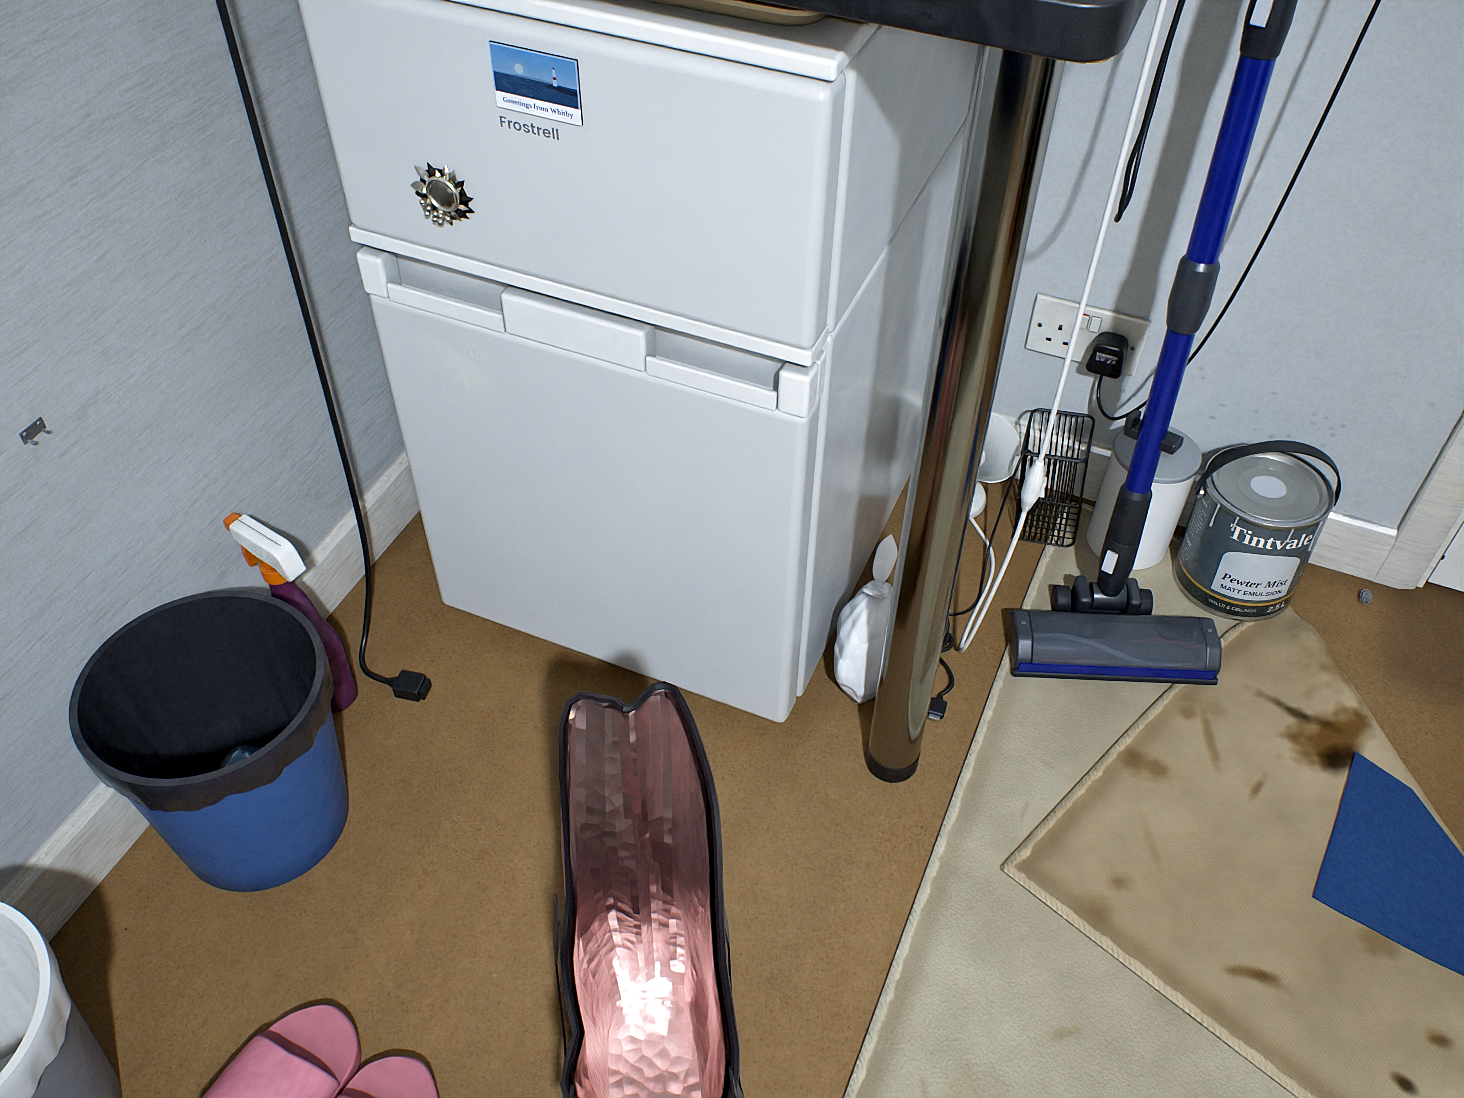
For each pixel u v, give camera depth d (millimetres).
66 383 1132
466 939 1321
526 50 972
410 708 1522
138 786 1154
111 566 1252
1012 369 1708
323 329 1454
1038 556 1712
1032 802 1438
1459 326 1425
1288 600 1625
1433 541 1615
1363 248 1408
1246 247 1461
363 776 1455
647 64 943
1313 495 1554
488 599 1533
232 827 1239
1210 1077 1228
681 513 1279
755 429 1156
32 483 1130
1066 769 1470
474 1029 1256
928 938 1323
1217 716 1516
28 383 1093
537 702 1531
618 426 1228
